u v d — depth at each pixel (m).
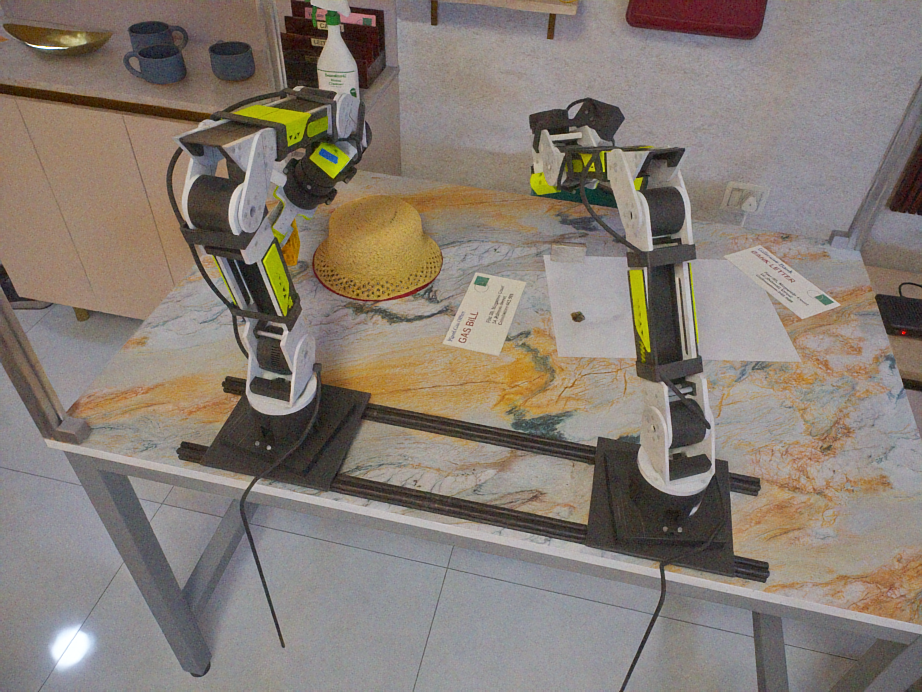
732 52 1.711
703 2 1.545
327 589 1.767
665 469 0.866
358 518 1.010
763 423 1.111
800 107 1.759
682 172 1.938
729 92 1.773
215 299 1.281
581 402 1.129
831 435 1.098
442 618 1.724
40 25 2.025
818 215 1.933
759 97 1.765
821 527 0.974
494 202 1.563
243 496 0.934
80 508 1.911
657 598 1.784
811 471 1.045
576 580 1.812
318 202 0.998
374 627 1.700
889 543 0.959
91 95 1.741
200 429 1.058
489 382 1.154
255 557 1.012
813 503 1.003
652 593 1.794
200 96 1.721
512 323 1.264
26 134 1.870
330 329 1.234
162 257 2.058
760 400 1.148
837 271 1.421
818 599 0.894
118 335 2.417
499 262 1.399
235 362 1.165
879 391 1.174
